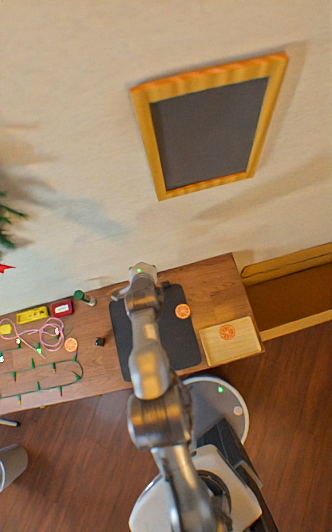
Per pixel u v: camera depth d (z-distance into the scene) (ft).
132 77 1.115
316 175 2.326
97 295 3.776
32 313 3.717
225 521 1.483
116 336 3.559
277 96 1.308
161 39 0.987
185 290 3.670
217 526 1.373
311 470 4.884
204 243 3.244
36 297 3.529
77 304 3.765
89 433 5.548
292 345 5.703
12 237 2.056
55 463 5.403
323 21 1.053
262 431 5.223
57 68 0.991
